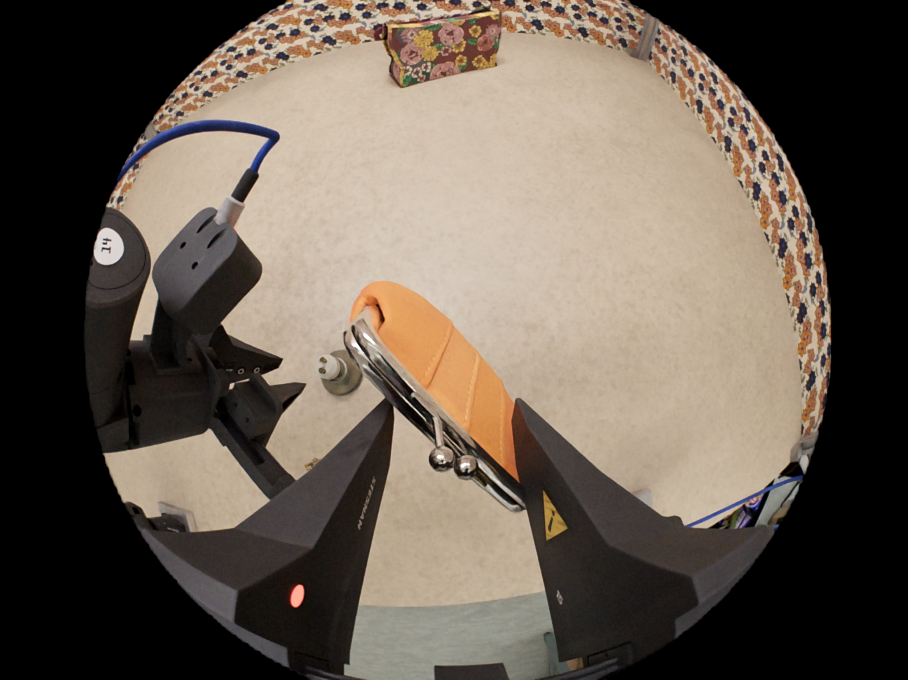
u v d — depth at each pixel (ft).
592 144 1.342
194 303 0.329
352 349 0.236
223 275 0.352
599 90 1.489
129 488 0.871
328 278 1.153
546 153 1.314
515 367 1.069
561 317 1.113
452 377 0.313
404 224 1.209
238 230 1.223
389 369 0.236
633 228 1.215
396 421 1.024
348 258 1.173
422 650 2.851
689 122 1.475
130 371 0.302
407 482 0.974
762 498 2.910
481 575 0.889
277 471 0.470
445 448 0.217
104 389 0.185
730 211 1.275
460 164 1.289
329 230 1.207
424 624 2.993
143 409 0.302
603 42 1.683
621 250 1.186
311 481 0.186
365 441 0.236
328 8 1.205
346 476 0.196
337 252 1.181
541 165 1.293
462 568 0.896
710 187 1.311
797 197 0.781
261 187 1.284
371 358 0.234
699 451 0.978
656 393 1.041
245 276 0.389
